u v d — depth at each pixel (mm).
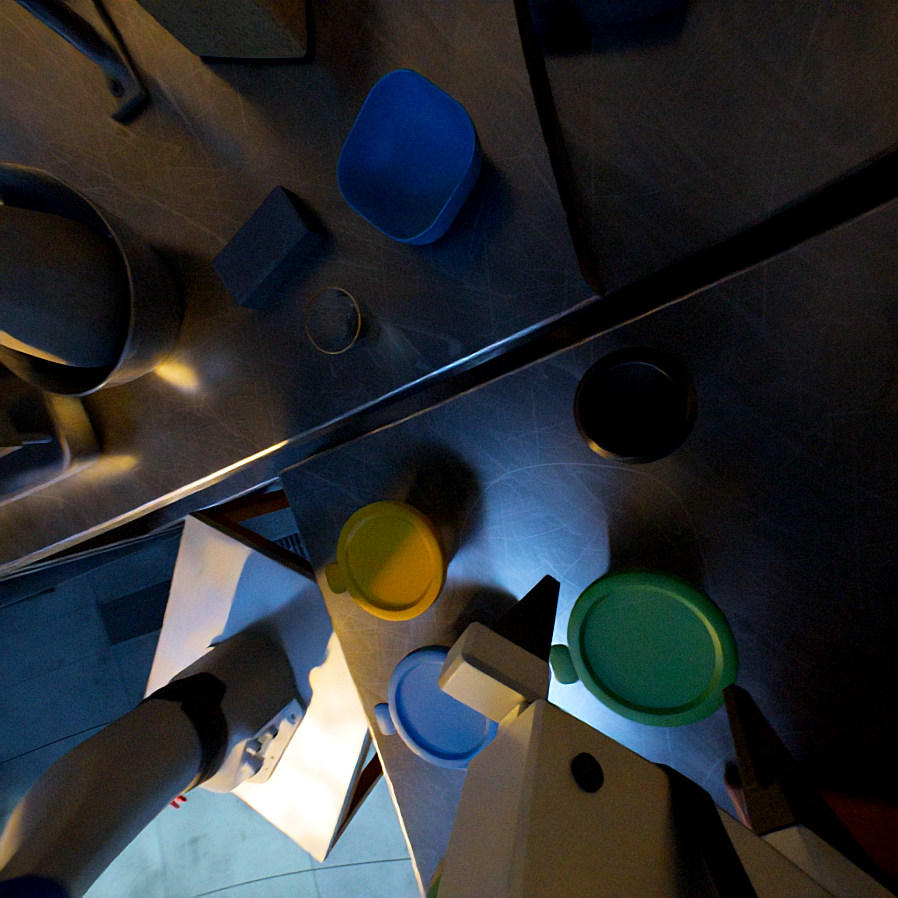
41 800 536
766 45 334
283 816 765
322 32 438
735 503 364
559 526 412
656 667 306
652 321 369
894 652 344
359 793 821
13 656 2122
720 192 346
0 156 579
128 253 461
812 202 342
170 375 546
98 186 546
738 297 349
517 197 394
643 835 95
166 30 491
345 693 701
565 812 91
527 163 389
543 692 119
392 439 458
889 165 340
